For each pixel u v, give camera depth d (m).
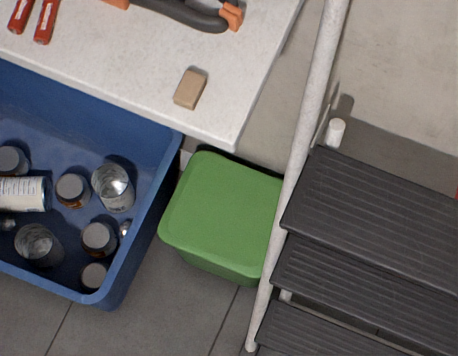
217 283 1.871
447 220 1.157
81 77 0.874
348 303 1.375
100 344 1.834
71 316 1.847
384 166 1.481
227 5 0.871
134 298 1.859
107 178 1.883
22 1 0.875
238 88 0.876
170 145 1.624
